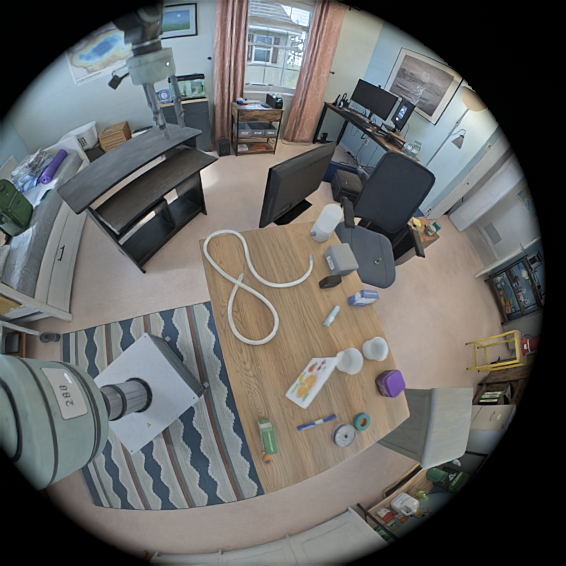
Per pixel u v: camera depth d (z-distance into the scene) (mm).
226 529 679
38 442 149
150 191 892
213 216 1736
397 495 671
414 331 1394
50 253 1060
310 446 443
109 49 774
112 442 879
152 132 1014
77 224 1464
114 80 199
